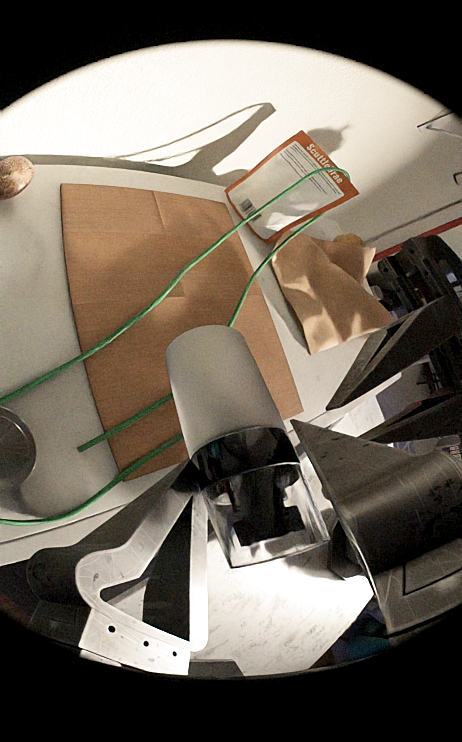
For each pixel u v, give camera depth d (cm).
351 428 54.7
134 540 6.5
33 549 15.4
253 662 27.4
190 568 7.6
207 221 33.9
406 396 266.8
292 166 31.0
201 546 8.7
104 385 22.2
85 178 25.6
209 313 30.2
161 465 23.1
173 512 8.5
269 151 35.2
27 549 15.1
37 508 16.7
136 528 6.8
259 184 34.0
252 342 32.6
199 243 32.1
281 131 30.7
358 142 34.2
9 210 20.1
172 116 24.4
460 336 13.8
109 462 21.1
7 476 16.0
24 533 15.4
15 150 20.3
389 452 5.8
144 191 29.4
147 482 22.4
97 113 20.3
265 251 39.5
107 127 23.1
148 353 25.2
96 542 6.5
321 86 21.6
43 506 17.0
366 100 23.8
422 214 66.7
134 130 25.1
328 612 39.2
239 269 34.7
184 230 31.3
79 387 21.4
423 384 310.0
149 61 14.9
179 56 15.0
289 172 31.5
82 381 21.6
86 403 21.4
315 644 35.0
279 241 41.9
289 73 19.3
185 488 9.7
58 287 22.1
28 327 19.9
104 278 24.4
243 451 9.1
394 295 172.1
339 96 23.4
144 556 6.4
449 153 35.5
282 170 31.7
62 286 22.3
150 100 20.8
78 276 22.9
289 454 9.5
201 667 22.5
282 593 35.2
